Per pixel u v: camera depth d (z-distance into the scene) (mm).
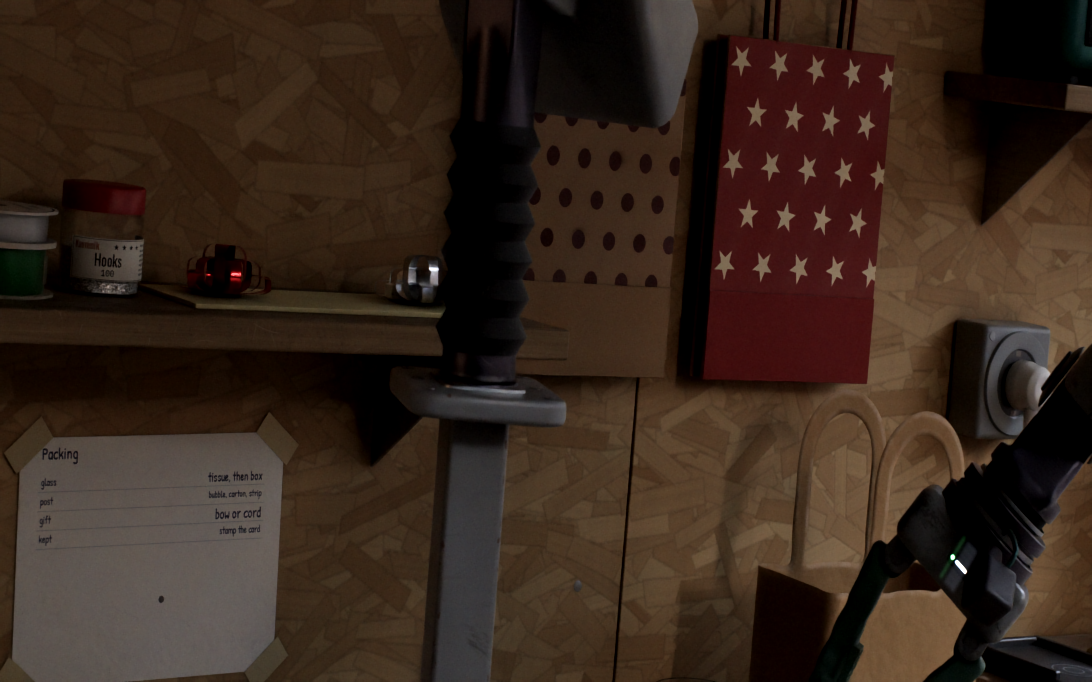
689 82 2055
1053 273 2315
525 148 927
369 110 1888
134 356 1801
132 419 1805
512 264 930
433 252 1933
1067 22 2150
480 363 932
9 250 1609
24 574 1770
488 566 942
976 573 1504
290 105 1850
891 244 2199
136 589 1820
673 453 2087
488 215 925
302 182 1862
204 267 1824
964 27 2220
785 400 2149
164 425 1820
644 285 2009
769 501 2152
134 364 1801
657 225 2010
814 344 2115
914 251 2215
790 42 2067
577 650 2053
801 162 2087
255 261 1847
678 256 2068
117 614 1814
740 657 2152
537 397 928
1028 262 2295
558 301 1962
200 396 1834
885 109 2133
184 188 1809
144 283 1781
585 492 2040
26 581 1771
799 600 1985
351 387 1905
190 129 1806
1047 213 2302
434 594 944
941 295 2239
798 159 2085
